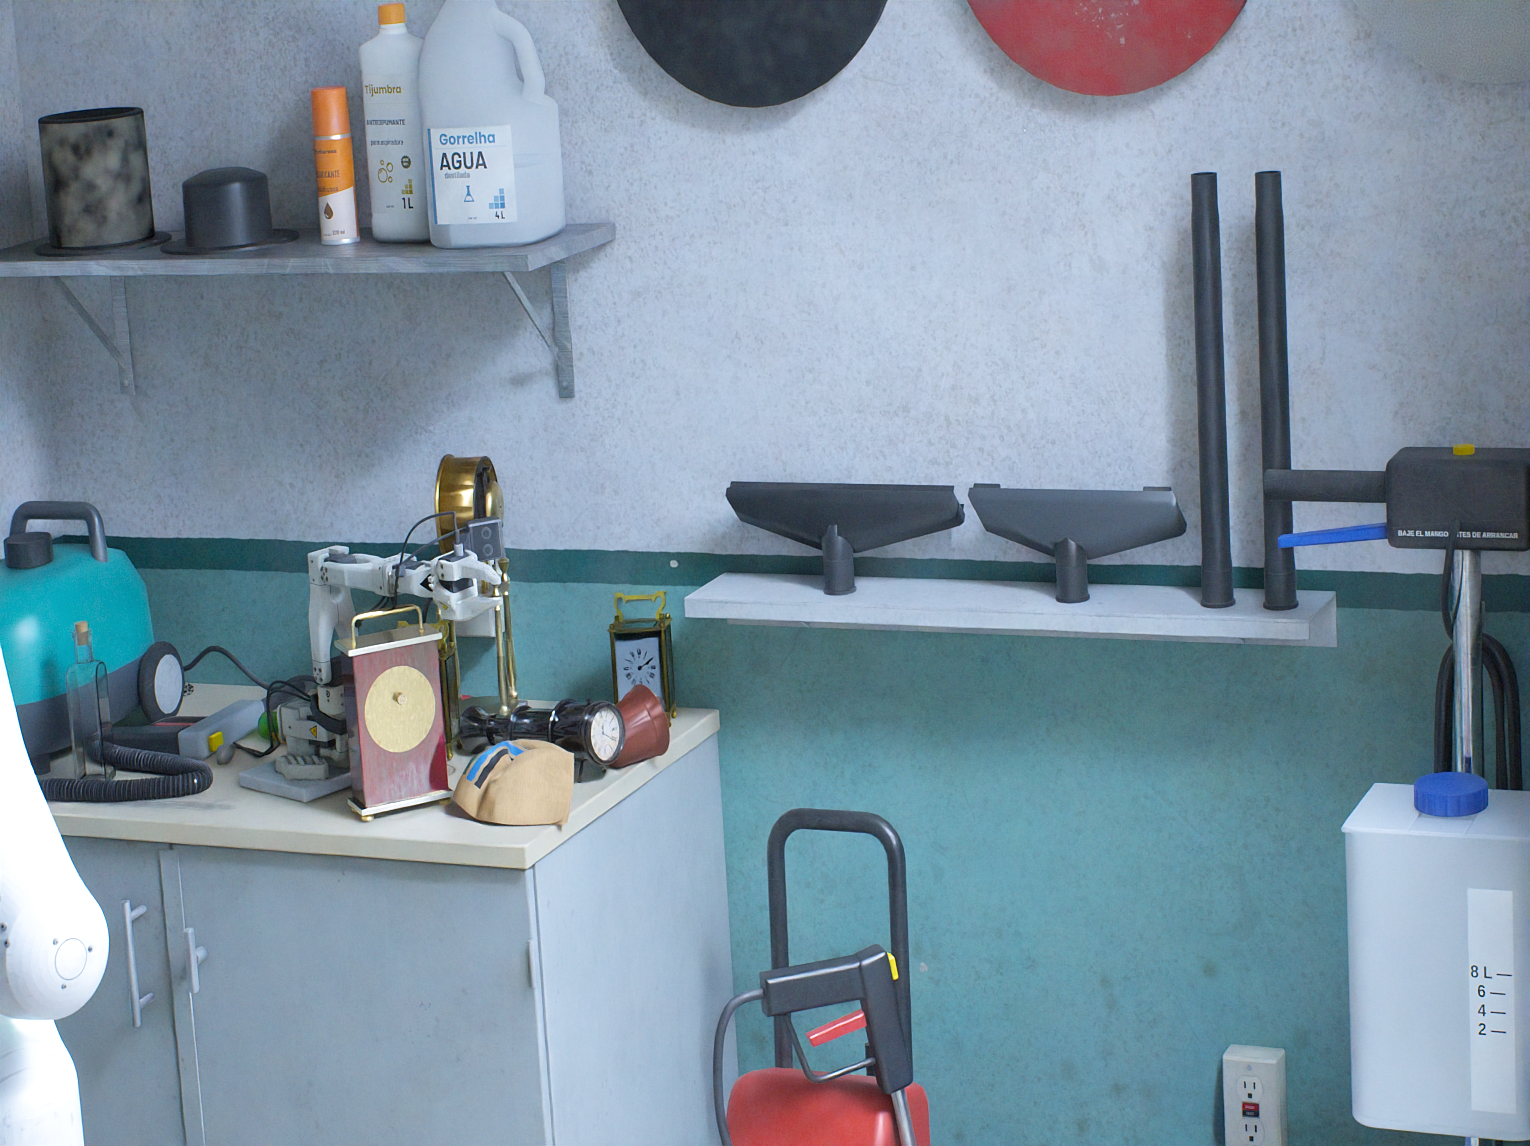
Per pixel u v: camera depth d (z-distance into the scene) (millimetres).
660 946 4286
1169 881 4212
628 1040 4205
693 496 4385
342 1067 4112
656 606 4440
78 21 4639
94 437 4763
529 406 4461
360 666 4030
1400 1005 3697
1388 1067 3717
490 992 4001
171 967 4187
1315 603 4001
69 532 4813
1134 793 4209
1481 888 3633
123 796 4217
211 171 4429
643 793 4230
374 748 4053
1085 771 4231
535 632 4524
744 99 4208
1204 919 4203
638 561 4438
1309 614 3955
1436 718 3840
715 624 4409
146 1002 4193
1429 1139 4136
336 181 4339
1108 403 4123
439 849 3977
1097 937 4268
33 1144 2682
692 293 4329
